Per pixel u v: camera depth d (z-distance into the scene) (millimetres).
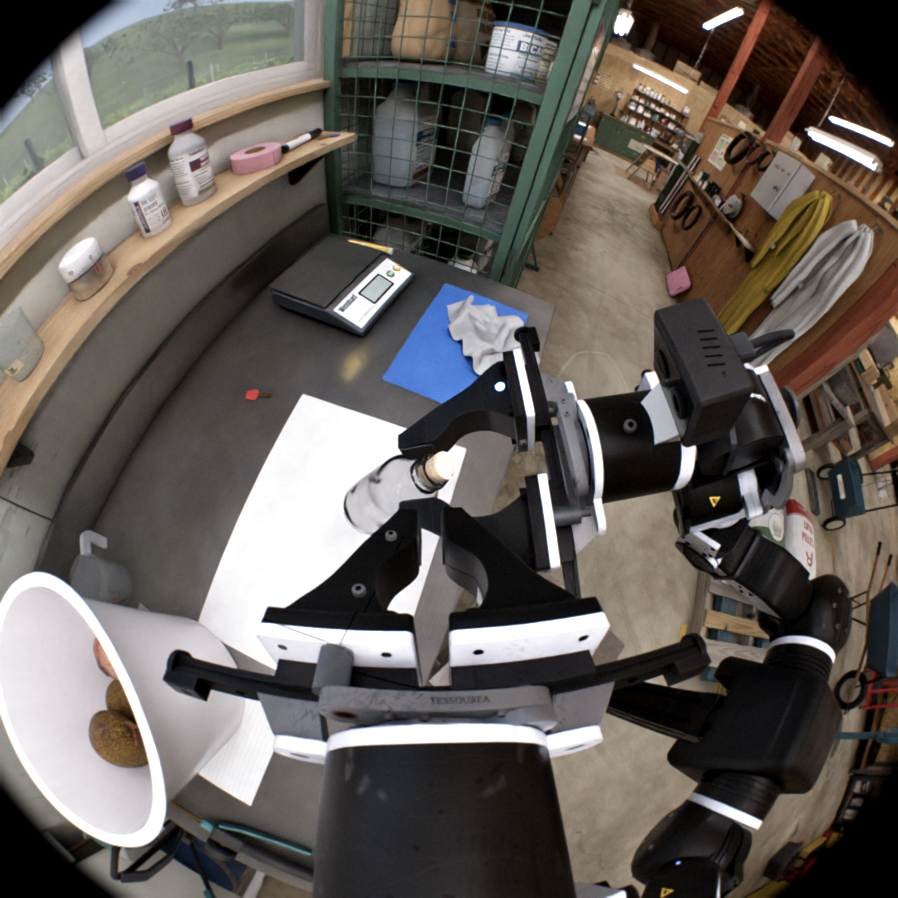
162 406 504
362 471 514
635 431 140
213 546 428
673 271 2754
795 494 1827
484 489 531
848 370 1717
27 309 179
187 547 418
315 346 603
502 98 964
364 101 565
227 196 337
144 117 210
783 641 213
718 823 104
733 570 274
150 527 416
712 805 124
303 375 572
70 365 285
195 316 500
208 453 486
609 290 2336
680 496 201
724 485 185
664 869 88
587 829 821
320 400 555
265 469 491
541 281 2214
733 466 159
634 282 2487
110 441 397
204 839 196
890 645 772
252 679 75
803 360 1000
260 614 402
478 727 52
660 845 116
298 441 519
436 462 172
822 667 152
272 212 565
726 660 267
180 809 204
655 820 812
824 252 738
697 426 100
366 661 78
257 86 347
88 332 231
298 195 606
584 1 173
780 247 1081
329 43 325
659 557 1463
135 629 211
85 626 231
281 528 459
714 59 2972
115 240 273
